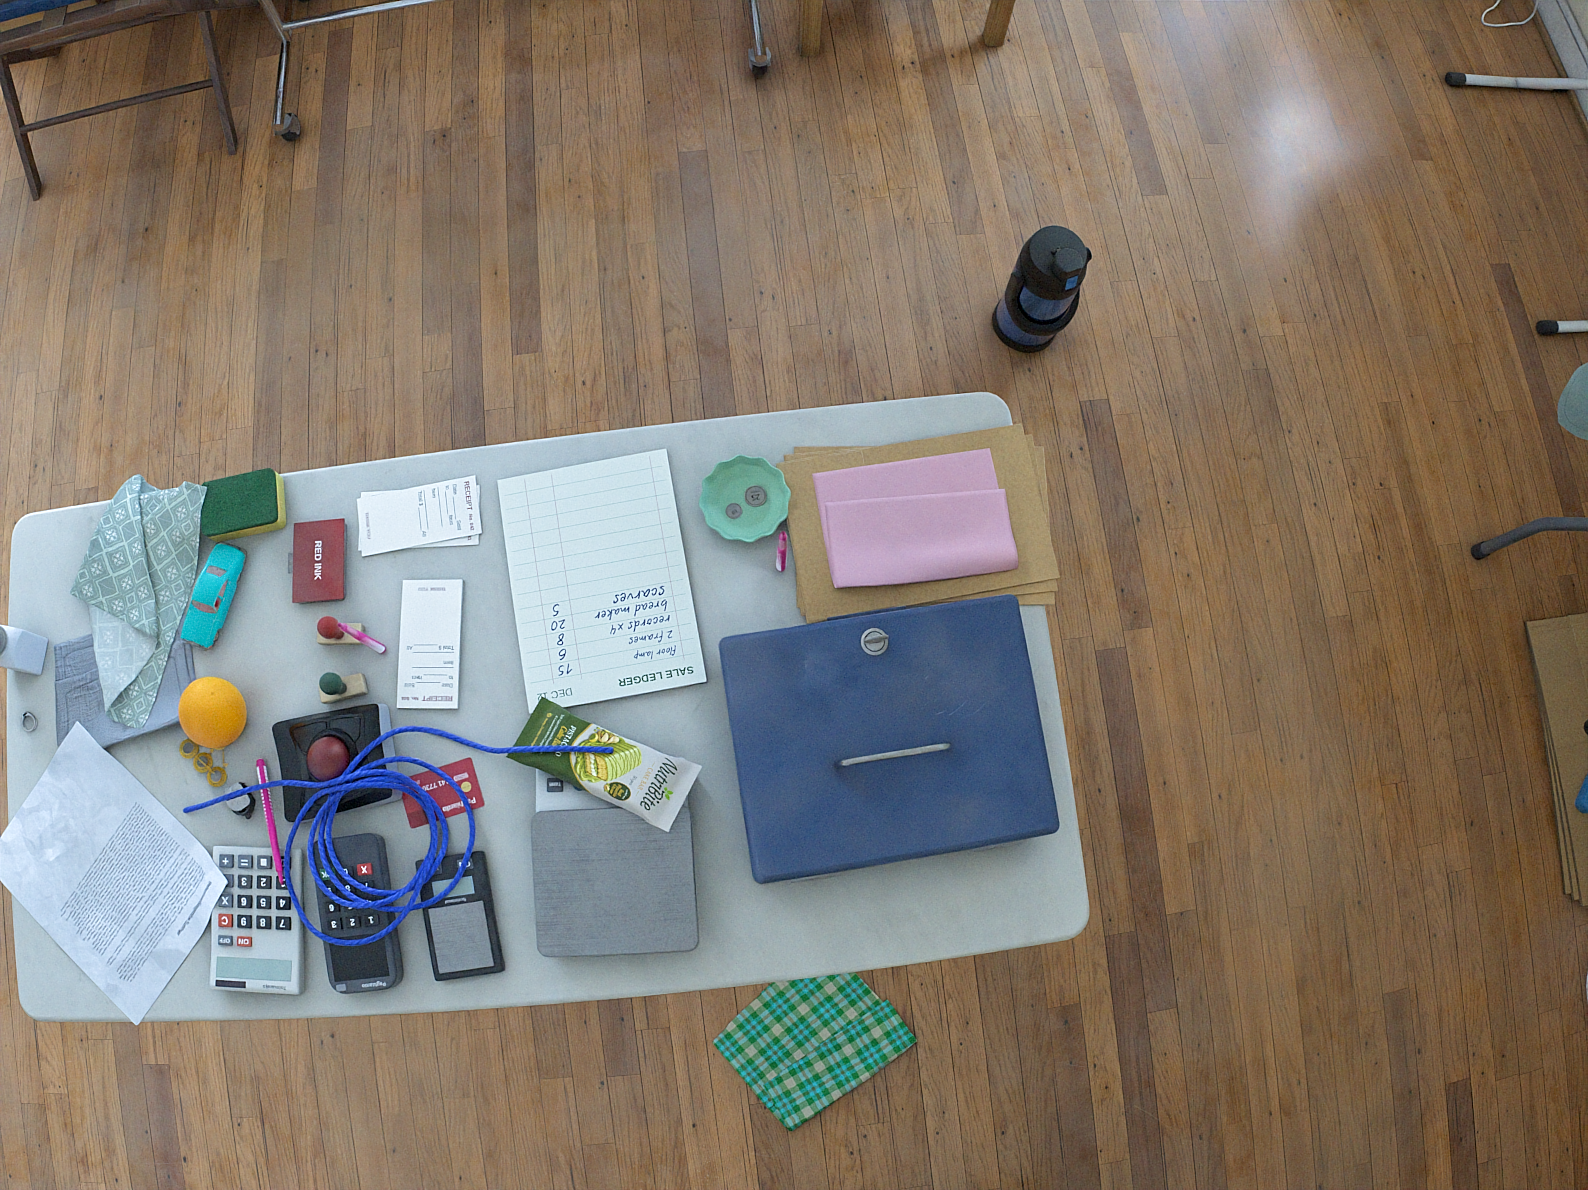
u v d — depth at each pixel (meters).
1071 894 1.180
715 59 2.258
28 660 1.177
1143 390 2.107
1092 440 2.082
